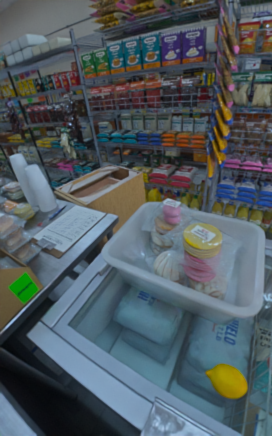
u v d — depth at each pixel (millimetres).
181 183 1700
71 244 755
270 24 894
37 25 3551
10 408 275
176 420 302
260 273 428
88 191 1423
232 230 606
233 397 328
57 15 3251
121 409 350
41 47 1621
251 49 985
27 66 2135
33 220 932
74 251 726
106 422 862
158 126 1856
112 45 1316
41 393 974
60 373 878
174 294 475
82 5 2960
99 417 880
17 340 1023
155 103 1405
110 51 1347
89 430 838
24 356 952
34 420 603
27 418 279
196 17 1186
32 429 256
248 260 543
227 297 534
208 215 629
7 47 1812
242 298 462
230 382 335
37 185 906
